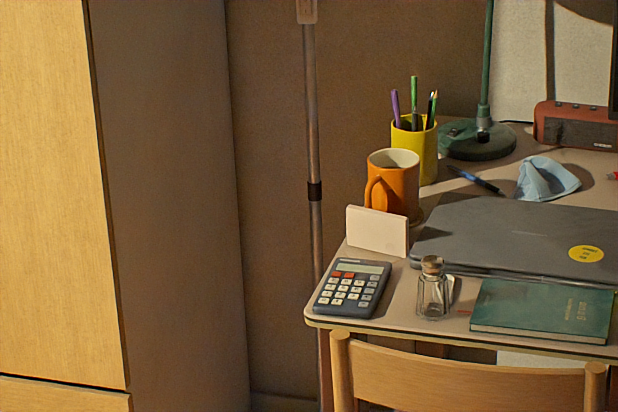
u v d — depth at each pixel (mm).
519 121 2557
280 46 2678
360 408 2120
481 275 2072
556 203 2280
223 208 2760
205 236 2678
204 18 2560
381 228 2137
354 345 1780
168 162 2462
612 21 2470
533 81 2562
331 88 2686
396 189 2192
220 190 2733
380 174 2187
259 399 3052
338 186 2777
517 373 1712
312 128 2523
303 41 2454
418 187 2219
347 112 2699
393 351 1759
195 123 2569
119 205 2279
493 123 2510
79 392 2422
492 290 2019
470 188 2339
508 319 1949
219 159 2710
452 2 2540
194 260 2634
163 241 2477
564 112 2436
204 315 2717
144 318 2428
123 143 2270
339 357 1794
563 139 2451
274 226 2861
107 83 2189
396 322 1980
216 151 2690
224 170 2744
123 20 2223
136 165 2329
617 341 1915
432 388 1759
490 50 2448
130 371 2392
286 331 2968
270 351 3004
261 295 2946
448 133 2470
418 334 1964
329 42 2645
